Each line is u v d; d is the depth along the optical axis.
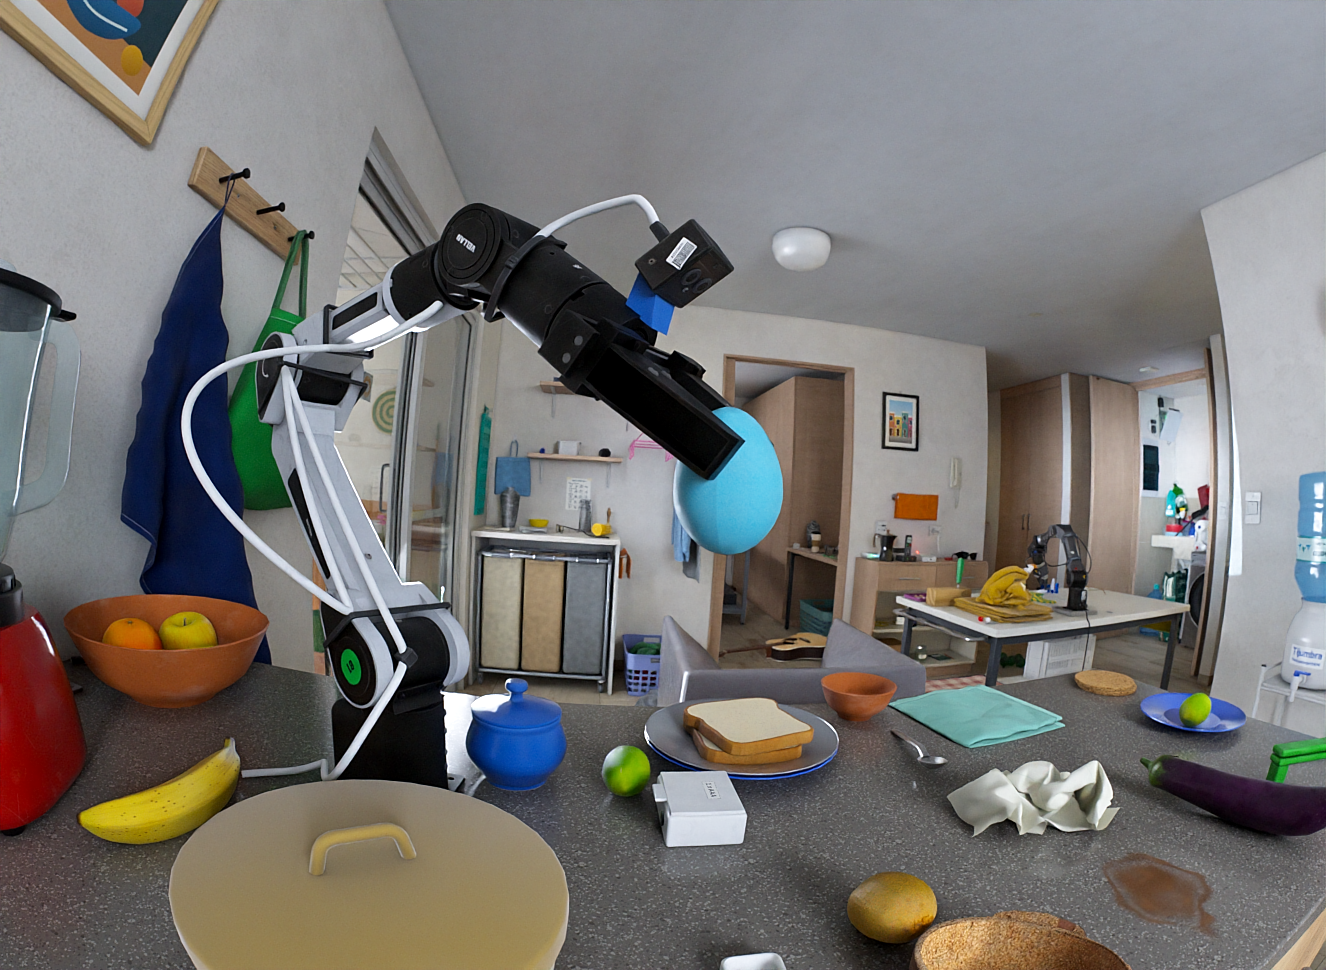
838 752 0.525
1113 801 0.332
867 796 0.427
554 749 0.438
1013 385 4.944
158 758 0.341
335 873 0.206
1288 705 0.933
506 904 0.213
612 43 1.339
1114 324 2.848
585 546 3.588
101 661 0.369
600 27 1.271
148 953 0.149
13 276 0.213
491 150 1.930
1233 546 1.330
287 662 1.077
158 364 0.599
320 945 0.157
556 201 2.355
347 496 0.461
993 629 1.657
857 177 1.931
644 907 0.289
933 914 0.226
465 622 3.016
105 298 0.518
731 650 3.902
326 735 0.475
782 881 0.314
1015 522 4.856
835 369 3.854
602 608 3.167
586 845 0.359
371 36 1.108
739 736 0.497
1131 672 2.944
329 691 0.588
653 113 1.681
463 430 2.965
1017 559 4.768
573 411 3.639
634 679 3.157
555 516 3.603
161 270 0.624
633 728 0.591
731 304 3.631
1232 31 0.600
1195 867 0.204
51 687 0.254
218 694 0.505
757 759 0.486
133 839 0.225
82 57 0.343
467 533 3.015
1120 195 1.548
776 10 1.146
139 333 0.599
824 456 5.109
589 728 0.584
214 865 0.185
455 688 2.938
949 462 3.797
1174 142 1.132
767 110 1.602
